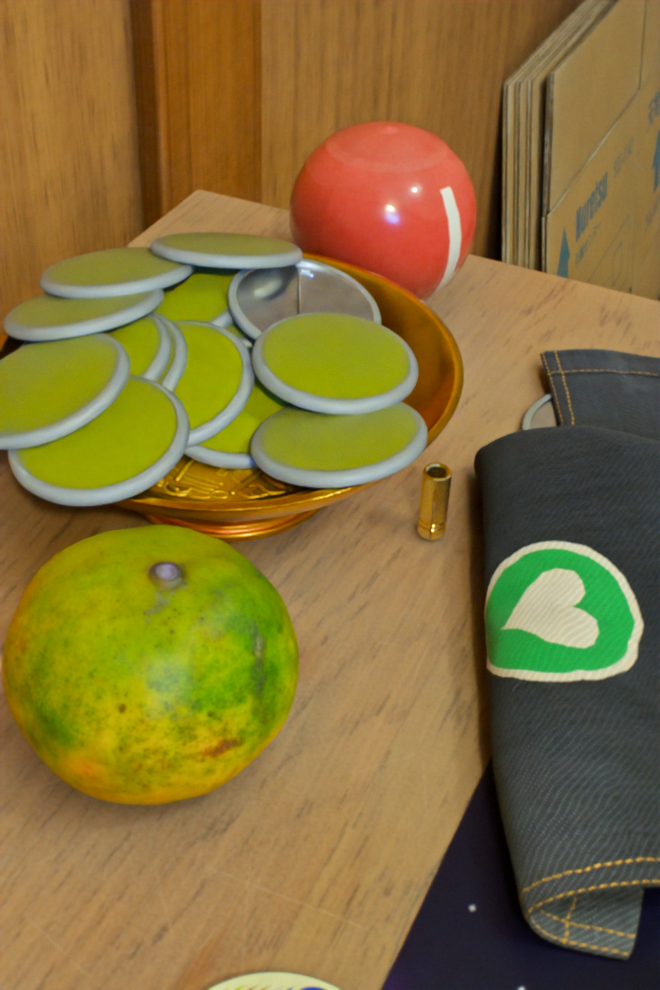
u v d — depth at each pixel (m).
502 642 0.378
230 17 0.683
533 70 1.297
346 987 0.311
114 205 0.661
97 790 0.330
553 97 1.288
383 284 0.486
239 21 0.694
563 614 0.379
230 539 0.440
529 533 0.405
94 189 0.639
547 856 0.320
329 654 0.400
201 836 0.345
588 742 0.344
